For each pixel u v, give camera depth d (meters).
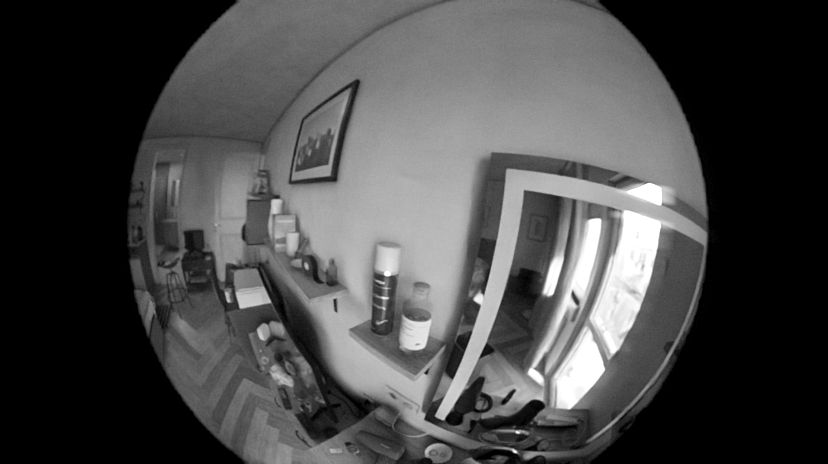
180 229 1.055
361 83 0.545
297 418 0.389
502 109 0.290
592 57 0.123
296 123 0.985
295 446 0.314
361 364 0.585
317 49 0.596
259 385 0.711
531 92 0.249
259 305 1.002
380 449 0.277
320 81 0.815
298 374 0.598
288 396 0.536
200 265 1.310
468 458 0.252
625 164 0.156
